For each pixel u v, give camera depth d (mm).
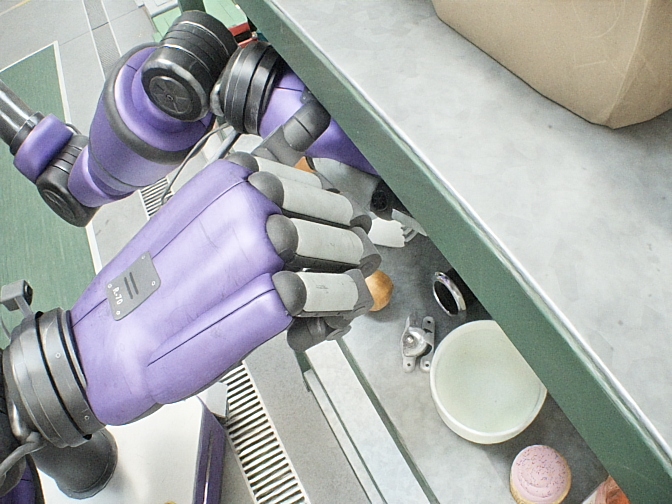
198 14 523
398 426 579
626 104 220
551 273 195
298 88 502
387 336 645
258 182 348
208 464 1385
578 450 536
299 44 318
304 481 1536
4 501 348
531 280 195
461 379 581
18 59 3314
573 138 235
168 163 605
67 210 850
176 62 493
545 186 220
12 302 433
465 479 536
